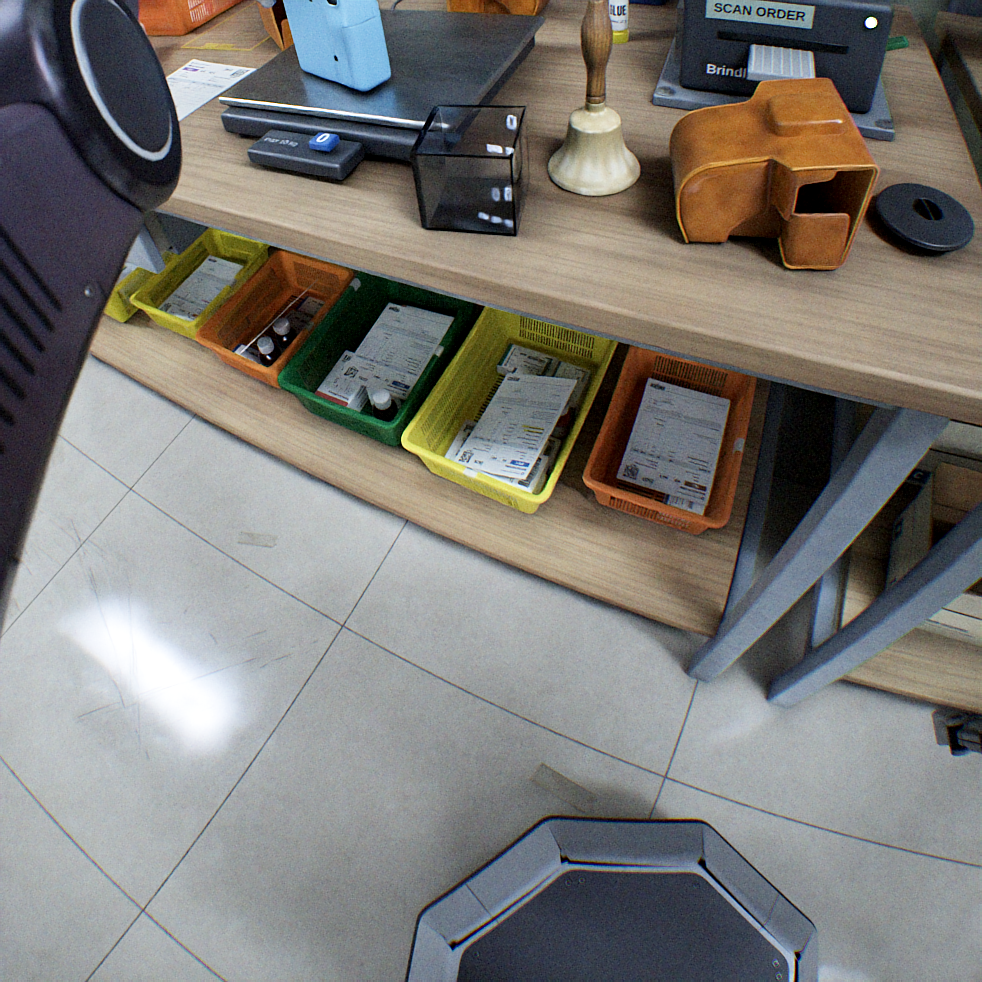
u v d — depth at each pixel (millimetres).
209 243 1643
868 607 535
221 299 1419
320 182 612
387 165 612
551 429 958
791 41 505
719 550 820
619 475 906
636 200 497
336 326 1389
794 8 487
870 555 732
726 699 763
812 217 366
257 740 865
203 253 1704
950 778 533
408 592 1045
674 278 421
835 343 343
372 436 1128
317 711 894
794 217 373
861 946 405
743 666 795
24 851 714
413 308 1299
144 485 1333
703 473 869
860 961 389
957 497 663
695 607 764
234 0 1169
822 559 483
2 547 96
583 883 472
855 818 551
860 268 383
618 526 898
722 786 660
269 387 1283
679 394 994
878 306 354
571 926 436
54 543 1235
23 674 991
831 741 654
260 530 1201
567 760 757
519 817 704
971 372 294
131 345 1461
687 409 966
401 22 793
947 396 295
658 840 508
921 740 597
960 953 333
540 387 1052
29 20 169
